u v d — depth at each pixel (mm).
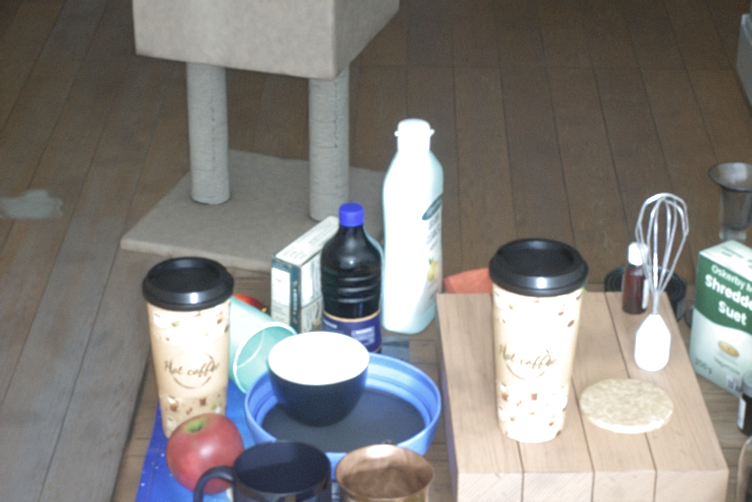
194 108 3987
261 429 1685
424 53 4959
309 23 3620
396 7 3987
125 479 1677
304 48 3647
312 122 3920
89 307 3725
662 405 1639
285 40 3653
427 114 4598
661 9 5272
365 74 4826
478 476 1556
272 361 1728
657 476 1562
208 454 1615
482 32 5101
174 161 4343
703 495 1573
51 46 4985
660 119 4581
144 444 1726
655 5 5300
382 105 4646
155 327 1671
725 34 5099
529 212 4119
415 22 5165
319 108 3890
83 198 4165
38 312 3706
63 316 3692
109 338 3617
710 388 1820
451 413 1637
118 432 3323
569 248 1562
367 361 1730
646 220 4088
